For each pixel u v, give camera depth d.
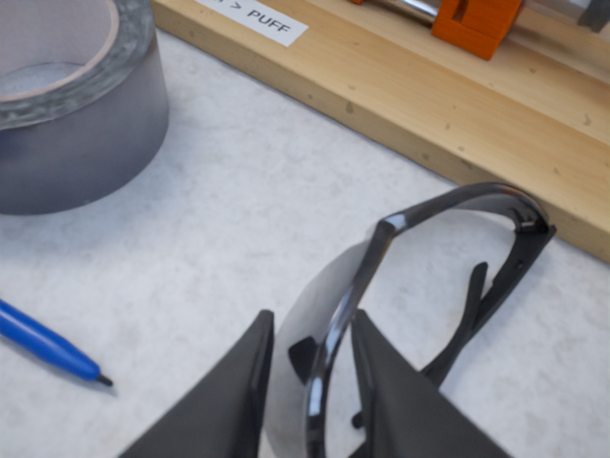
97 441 0.164
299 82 0.245
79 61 0.253
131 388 0.174
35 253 0.197
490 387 0.187
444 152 0.227
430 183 0.236
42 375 0.174
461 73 0.252
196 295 0.195
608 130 0.241
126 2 0.206
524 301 0.208
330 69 0.244
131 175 0.218
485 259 0.217
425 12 0.260
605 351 0.199
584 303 0.210
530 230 0.215
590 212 0.213
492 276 0.212
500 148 0.227
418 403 0.101
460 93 0.244
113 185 0.213
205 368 0.180
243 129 0.242
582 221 0.212
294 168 0.233
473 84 0.249
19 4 0.224
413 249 0.216
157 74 0.209
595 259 0.222
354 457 0.155
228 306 0.194
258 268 0.204
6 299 0.186
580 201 0.216
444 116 0.235
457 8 0.251
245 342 0.135
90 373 0.168
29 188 0.192
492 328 0.200
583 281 0.216
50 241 0.201
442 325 0.198
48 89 0.176
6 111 0.169
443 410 0.098
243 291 0.198
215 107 0.248
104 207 0.212
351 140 0.245
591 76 0.261
